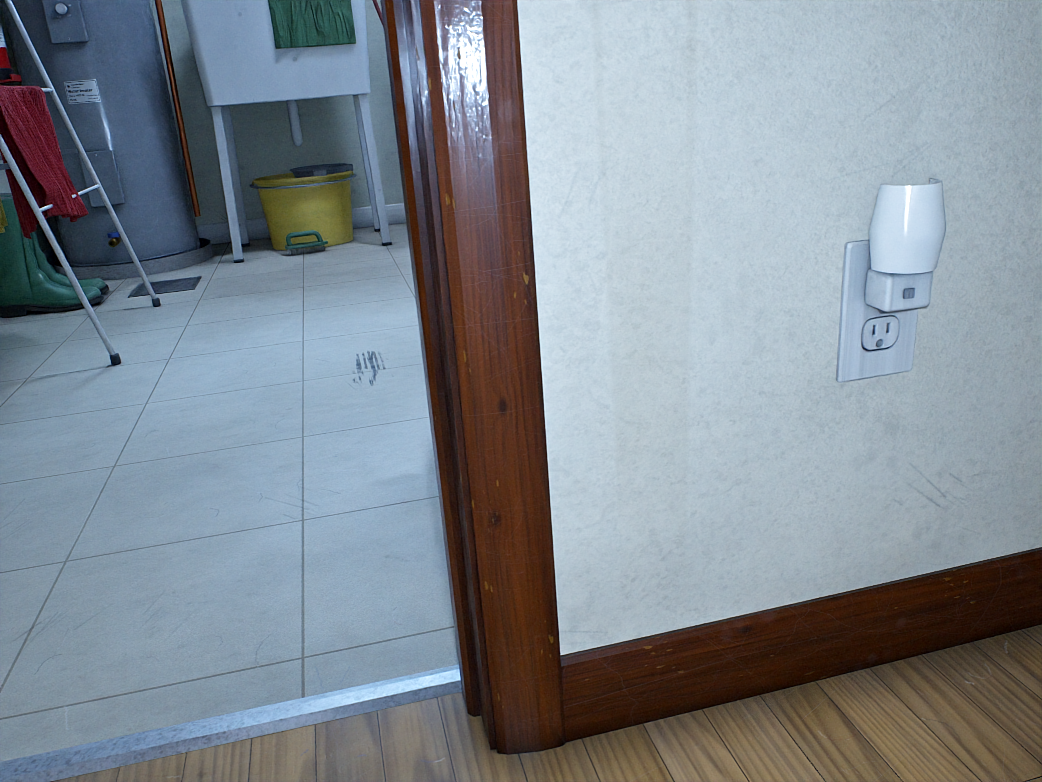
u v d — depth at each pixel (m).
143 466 1.344
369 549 1.049
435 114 0.529
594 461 0.648
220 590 0.984
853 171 0.620
